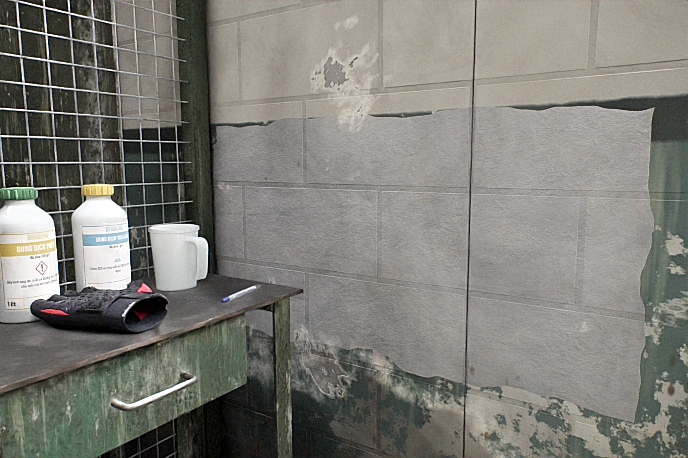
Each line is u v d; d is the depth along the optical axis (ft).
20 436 2.143
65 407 2.289
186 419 4.176
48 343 2.478
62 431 2.286
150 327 2.658
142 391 2.607
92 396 2.390
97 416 2.417
